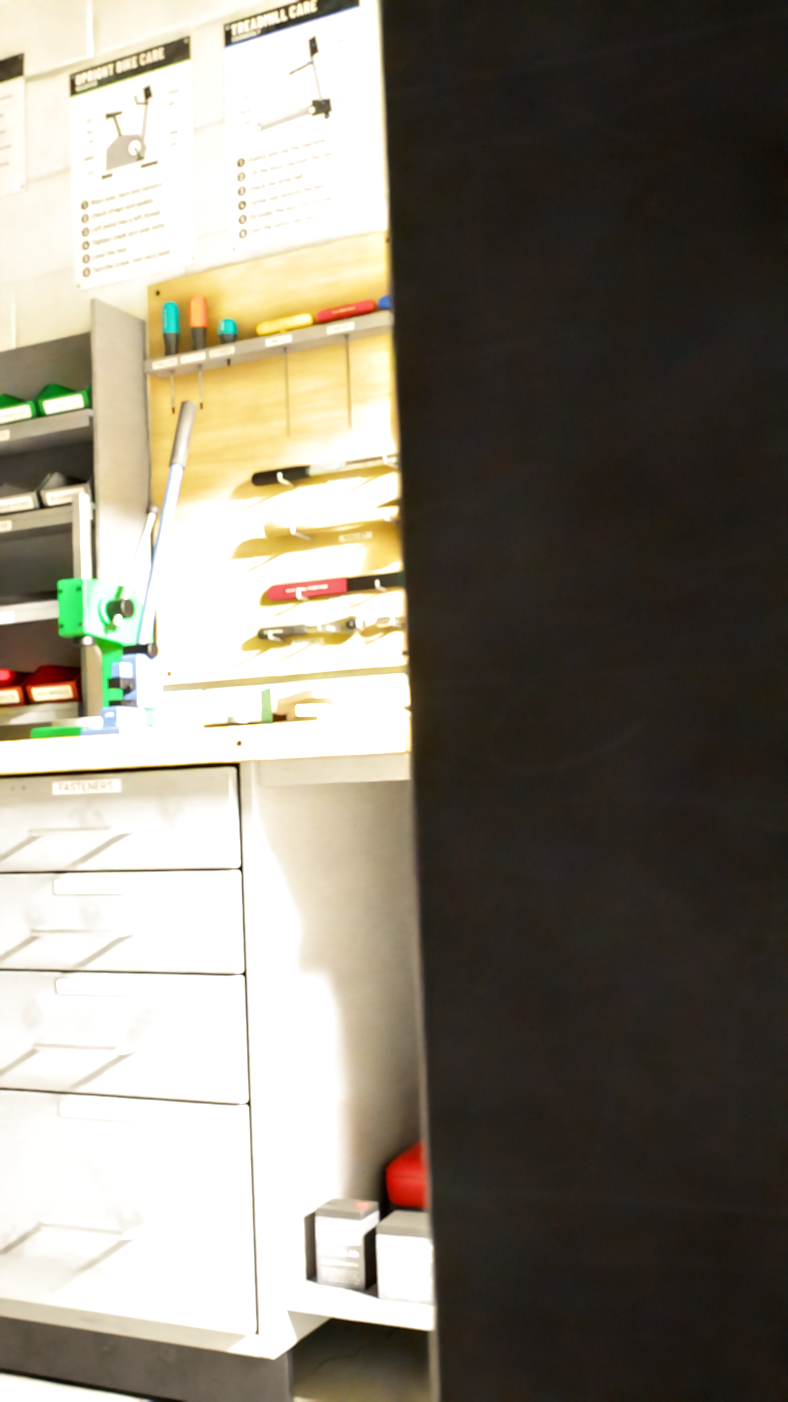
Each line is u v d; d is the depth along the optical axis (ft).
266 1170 6.007
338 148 8.161
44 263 9.090
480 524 0.722
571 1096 0.688
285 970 6.246
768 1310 0.643
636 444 0.687
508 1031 0.704
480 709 0.717
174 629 8.472
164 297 8.602
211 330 8.443
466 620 0.723
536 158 0.716
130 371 8.543
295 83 8.305
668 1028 0.669
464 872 0.718
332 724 5.754
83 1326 6.384
